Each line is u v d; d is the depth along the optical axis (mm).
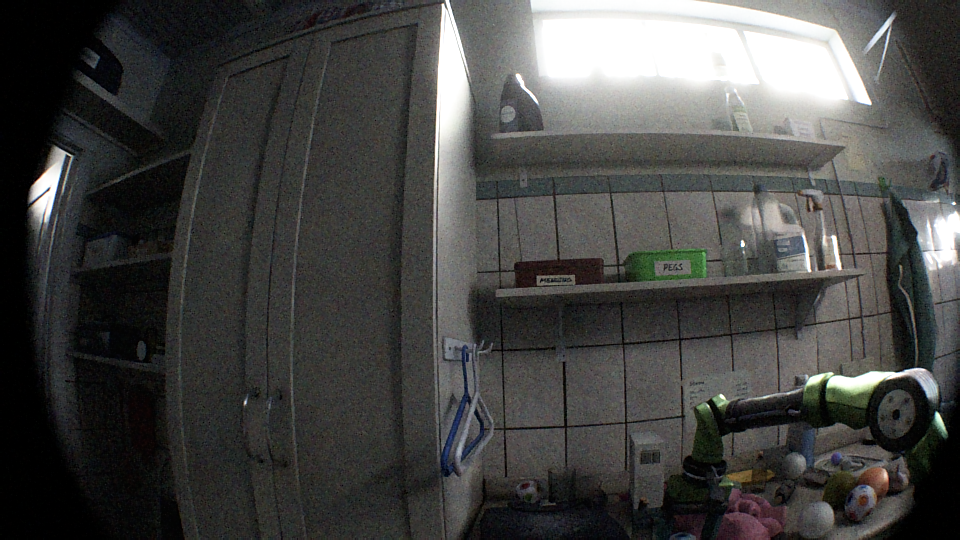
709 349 1030
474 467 917
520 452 1035
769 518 543
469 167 1082
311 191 748
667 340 1050
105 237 1062
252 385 679
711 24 1337
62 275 994
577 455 1018
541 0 1344
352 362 675
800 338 998
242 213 761
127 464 1122
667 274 919
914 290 886
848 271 824
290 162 759
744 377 1000
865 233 1021
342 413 660
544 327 1092
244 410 628
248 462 660
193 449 676
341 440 651
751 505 595
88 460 989
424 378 650
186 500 648
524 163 1168
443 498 628
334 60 812
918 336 851
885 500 466
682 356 1035
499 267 1136
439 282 710
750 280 857
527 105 1123
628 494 866
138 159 1439
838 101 1118
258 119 807
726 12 1281
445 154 795
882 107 1091
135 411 1145
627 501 900
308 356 686
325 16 981
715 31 1361
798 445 828
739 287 915
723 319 1040
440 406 662
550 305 1076
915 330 848
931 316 820
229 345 709
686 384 1018
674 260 921
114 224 1273
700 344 1035
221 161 799
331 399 667
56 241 992
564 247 1126
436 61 766
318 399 669
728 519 538
